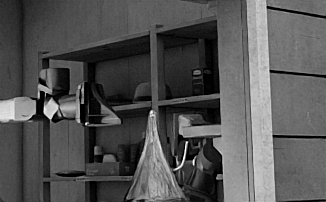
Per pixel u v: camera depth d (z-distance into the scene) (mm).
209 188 1938
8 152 4640
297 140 1542
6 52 4713
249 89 1447
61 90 1946
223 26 1507
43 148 3958
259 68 1434
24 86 4737
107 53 3890
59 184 4389
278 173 1494
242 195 1440
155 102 3334
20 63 4764
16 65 4745
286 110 1530
